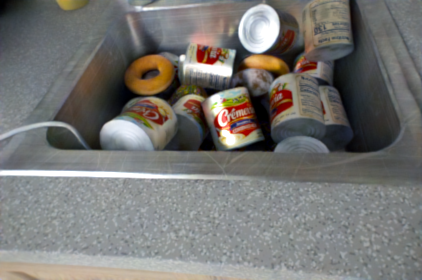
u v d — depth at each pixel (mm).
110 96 586
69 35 603
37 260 334
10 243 320
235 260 275
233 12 611
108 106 578
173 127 458
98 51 557
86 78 520
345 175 311
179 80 665
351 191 303
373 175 306
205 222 303
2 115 464
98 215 326
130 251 295
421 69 400
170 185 337
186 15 628
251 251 278
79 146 495
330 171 316
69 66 522
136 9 634
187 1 624
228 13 613
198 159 353
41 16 677
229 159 346
